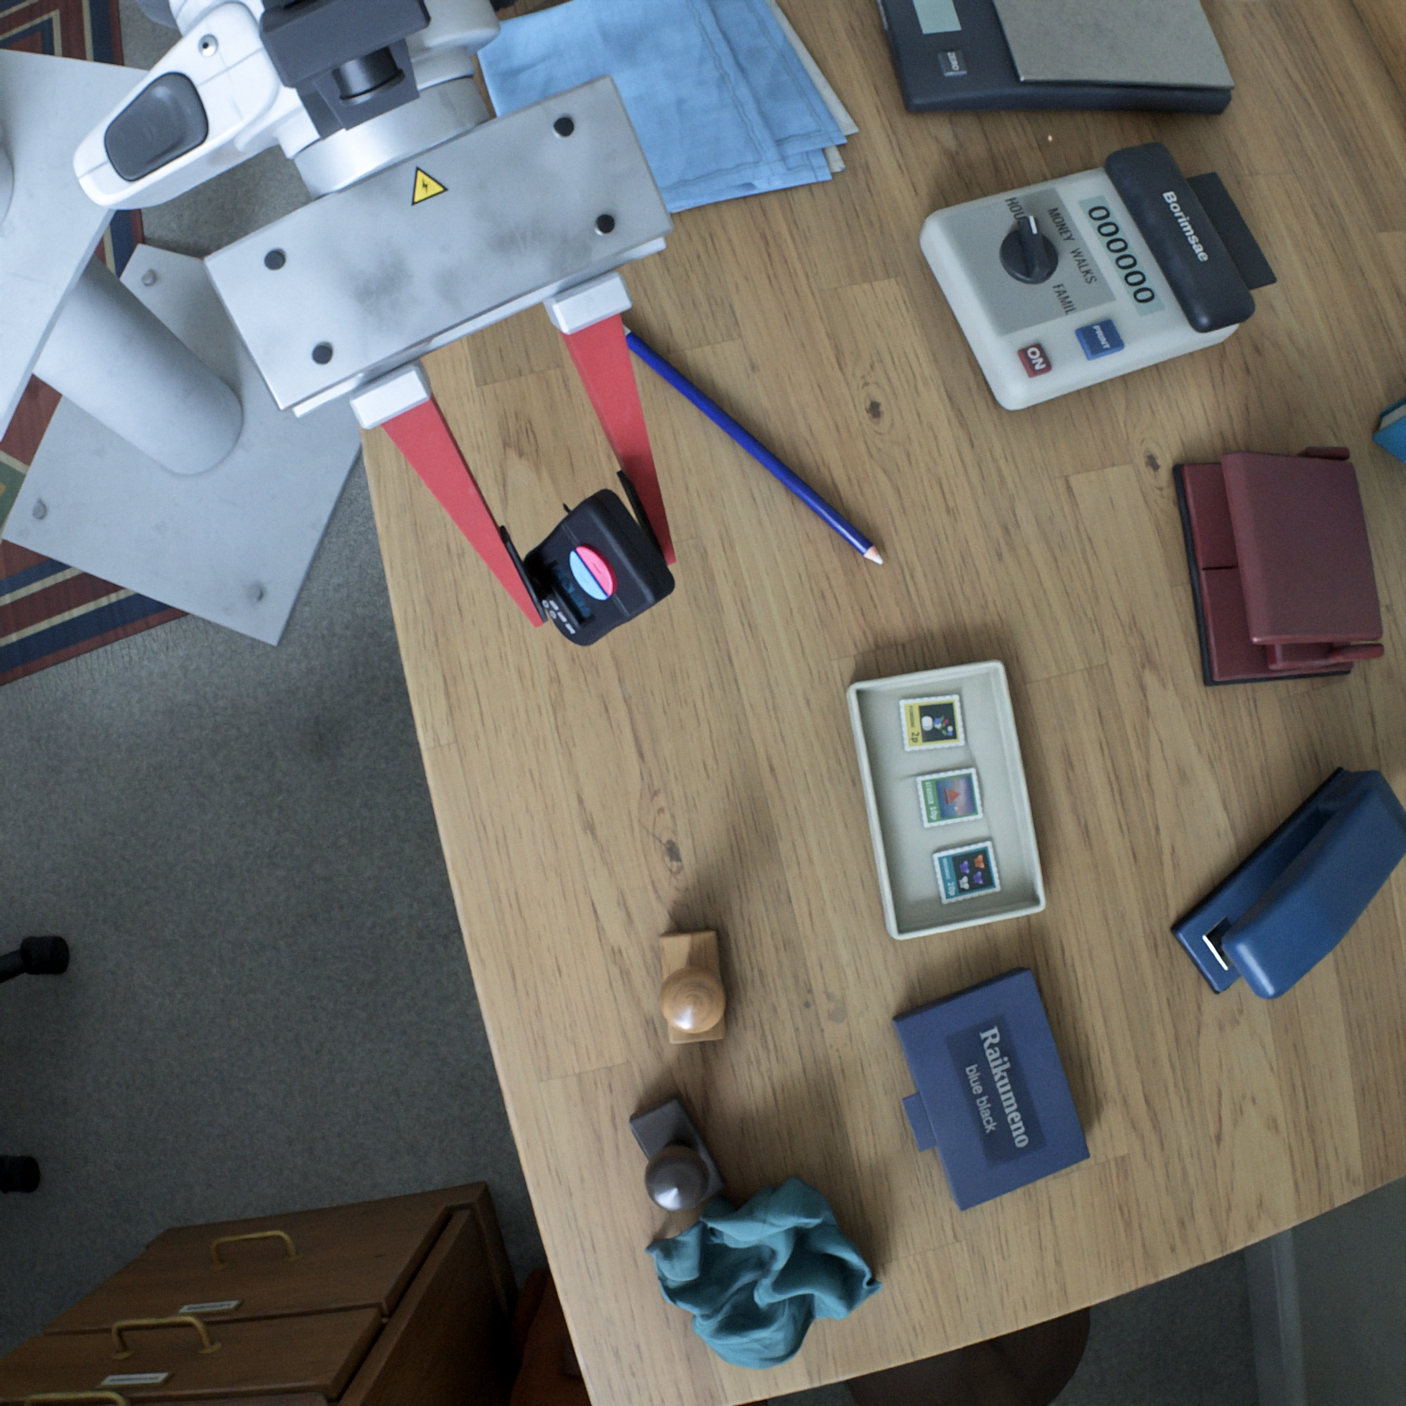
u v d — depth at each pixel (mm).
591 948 498
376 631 1283
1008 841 500
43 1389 711
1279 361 529
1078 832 504
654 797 506
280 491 1285
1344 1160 485
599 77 289
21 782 1264
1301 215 539
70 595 1285
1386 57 549
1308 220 539
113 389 1019
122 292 965
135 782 1264
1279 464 461
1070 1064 492
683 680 511
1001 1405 980
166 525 1281
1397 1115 487
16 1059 1227
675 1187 427
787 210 536
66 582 1287
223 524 1281
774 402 525
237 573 1274
